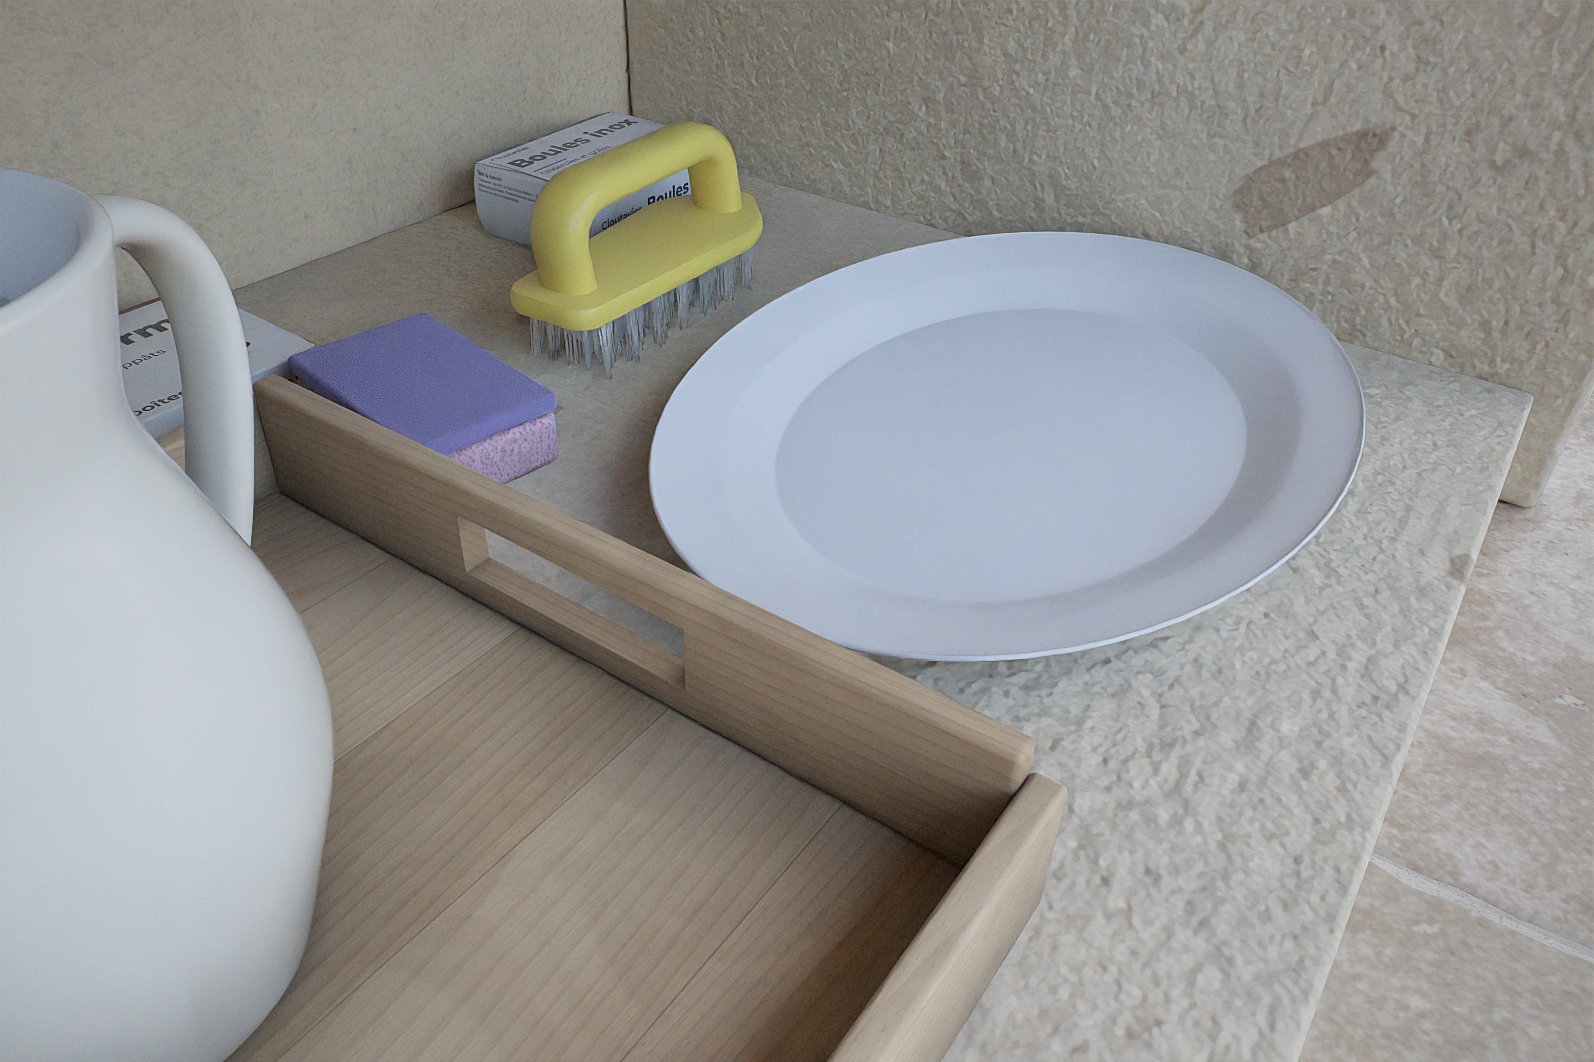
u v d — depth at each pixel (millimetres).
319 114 590
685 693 335
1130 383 514
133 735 192
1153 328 559
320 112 590
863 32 648
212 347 285
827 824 308
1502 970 361
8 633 177
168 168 537
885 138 671
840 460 456
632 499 446
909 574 399
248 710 213
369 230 640
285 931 242
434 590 381
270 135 573
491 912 283
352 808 308
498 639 363
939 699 285
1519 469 558
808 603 362
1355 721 361
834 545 411
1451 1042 341
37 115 484
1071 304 575
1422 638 395
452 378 452
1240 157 565
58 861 185
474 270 609
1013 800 274
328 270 604
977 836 291
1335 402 473
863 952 278
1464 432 507
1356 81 521
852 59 660
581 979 270
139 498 198
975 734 276
